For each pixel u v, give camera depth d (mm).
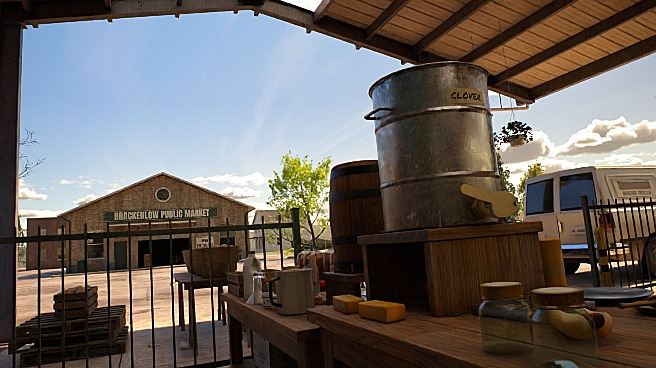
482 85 1158
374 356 959
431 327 876
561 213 7728
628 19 7025
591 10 7221
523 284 1085
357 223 1532
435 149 1090
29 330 4721
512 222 1136
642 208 7327
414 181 1104
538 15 7395
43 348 4421
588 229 4558
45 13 6489
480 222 1069
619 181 7379
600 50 8322
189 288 4618
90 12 6743
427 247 1002
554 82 9584
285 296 1672
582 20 7509
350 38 8449
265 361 2360
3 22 6198
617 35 7789
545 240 1183
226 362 2981
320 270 2596
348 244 1548
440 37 8258
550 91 9705
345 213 1558
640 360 559
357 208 1538
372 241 1223
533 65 8815
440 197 1074
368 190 1541
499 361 612
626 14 7052
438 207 1072
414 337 801
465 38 8507
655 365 534
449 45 8842
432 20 8075
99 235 2799
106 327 4622
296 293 1666
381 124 1199
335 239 1600
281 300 1682
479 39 8487
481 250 1050
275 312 1762
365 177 1556
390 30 8555
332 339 1174
